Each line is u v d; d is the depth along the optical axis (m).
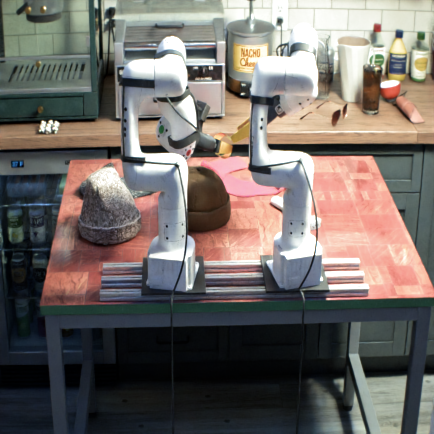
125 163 2.295
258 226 2.736
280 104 2.560
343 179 3.017
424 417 3.483
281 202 2.840
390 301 2.401
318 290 2.378
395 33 3.648
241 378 3.708
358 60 3.398
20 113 3.275
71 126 3.274
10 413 3.512
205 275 2.454
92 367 3.382
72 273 2.507
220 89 3.267
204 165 3.018
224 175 3.016
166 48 2.298
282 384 3.673
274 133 3.227
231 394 3.620
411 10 3.684
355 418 3.487
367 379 3.695
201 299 2.394
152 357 3.583
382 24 3.704
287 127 3.260
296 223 2.358
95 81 3.243
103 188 2.626
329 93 3.565
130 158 2.284
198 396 3.610
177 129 2.405
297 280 2.371
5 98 3.253
